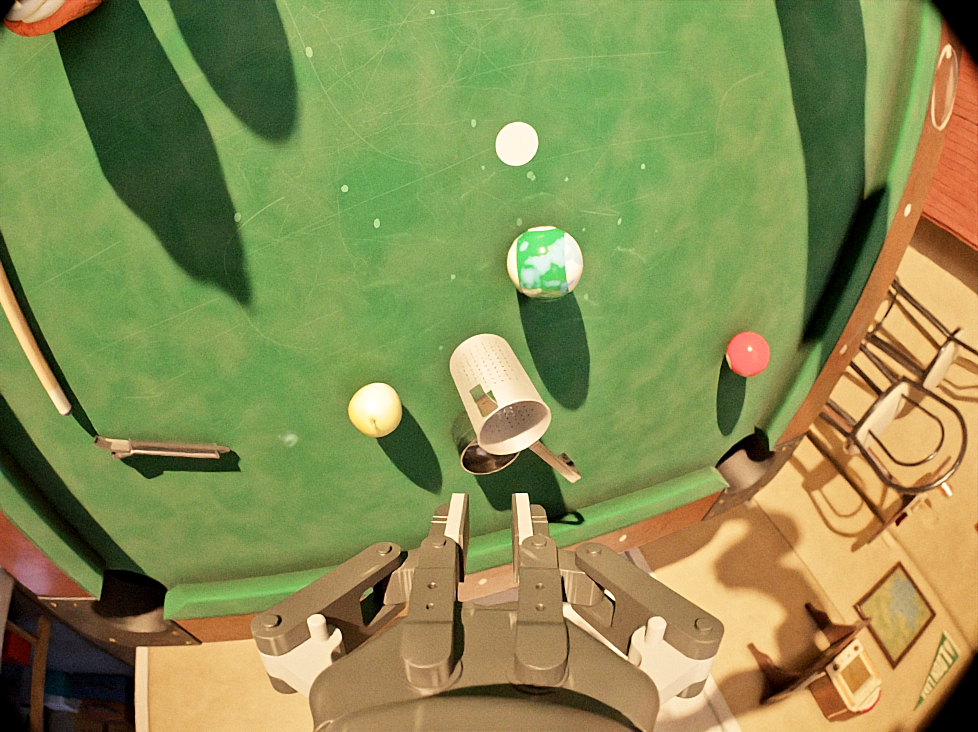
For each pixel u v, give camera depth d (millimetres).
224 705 1211
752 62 292
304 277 310
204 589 493
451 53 243
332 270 314
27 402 278
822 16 268
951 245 1382
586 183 330
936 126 340
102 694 2207
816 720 1140
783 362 605
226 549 478
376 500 496
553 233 310
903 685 1128
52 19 114
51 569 353
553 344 427
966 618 1210
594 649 97
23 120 166
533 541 145
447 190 303
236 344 324
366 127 259
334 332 346
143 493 384
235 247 279
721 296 461
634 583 120
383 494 493
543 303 392
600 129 304
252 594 491
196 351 315
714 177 359
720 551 1866
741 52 284
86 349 277
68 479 341
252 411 368
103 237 237
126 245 247
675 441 629
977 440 1324
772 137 346
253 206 266
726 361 544
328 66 227
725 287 454
